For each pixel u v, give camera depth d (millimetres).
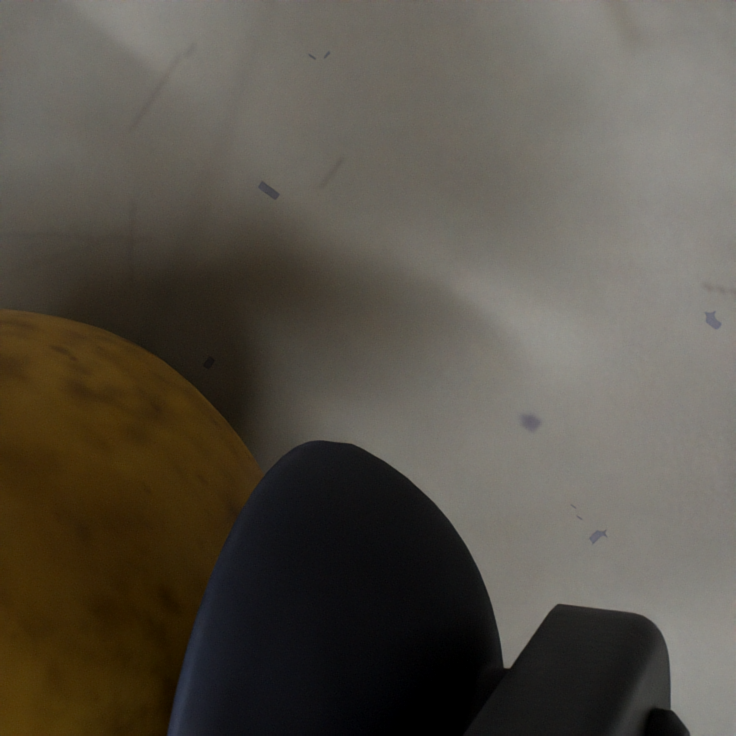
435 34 136
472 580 103
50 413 112
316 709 88
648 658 94
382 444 154
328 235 145
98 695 102
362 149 141
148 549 110
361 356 150
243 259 148
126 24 140
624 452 150
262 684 87
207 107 142
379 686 90
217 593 90
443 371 150
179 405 124
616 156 138
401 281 146
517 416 150
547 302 145
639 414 148
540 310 145
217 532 117
